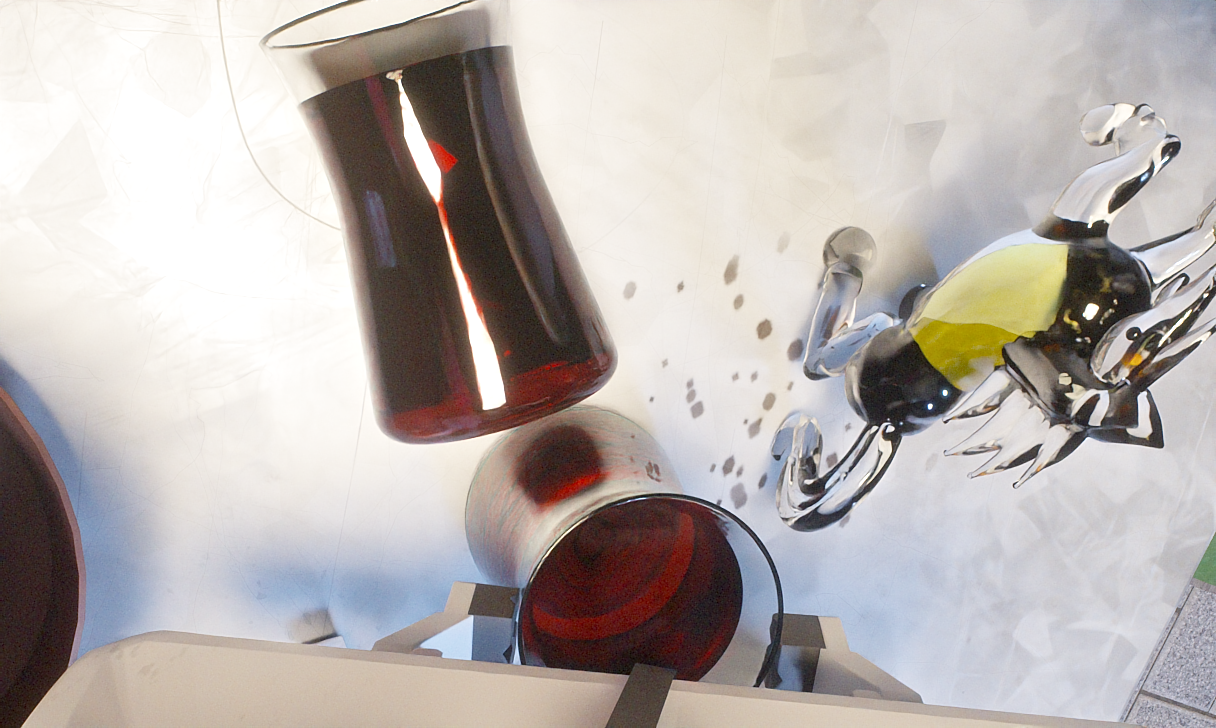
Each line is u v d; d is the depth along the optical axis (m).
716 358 0.319
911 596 0.353
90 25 0.266
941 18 0.305
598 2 0.287
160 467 0.297
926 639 0.359
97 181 0.275
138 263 0.282
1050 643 0.368
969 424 0.341
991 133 0.317
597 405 0.316
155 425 0.294
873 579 0.349
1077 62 0.316
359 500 0.310
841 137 0.309
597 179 0.299
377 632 0.321
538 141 0.293
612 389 0.316
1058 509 0.355
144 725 0.186
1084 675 0.375
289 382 0.298
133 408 0.292
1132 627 0.373
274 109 0.279
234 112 0.277
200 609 0.310
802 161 0.309
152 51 0.270
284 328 0.294
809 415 0.330
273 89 0.278
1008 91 0.315
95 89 0.270
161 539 0.302
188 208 0.281
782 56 0.300
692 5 0.292
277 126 0.280
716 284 0.313
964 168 0.318
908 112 0.311
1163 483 0.360
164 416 0.294
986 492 0.348
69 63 0.267
